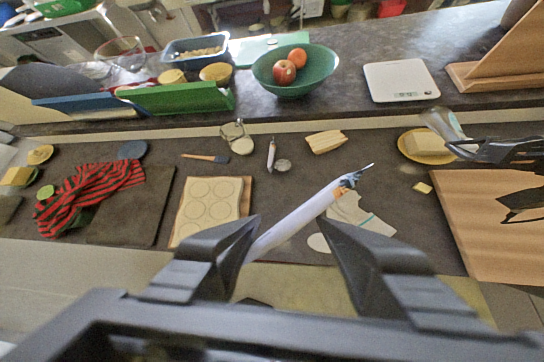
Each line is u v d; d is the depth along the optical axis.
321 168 0.481
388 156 0.465
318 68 0.457
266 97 0.503
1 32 1.593
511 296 0.634
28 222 0.566
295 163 0.501
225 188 0.444
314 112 0.450
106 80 0.694
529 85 0.372
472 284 0.395
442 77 0.432
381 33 0.544
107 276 1.304
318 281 0.445
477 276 0.311
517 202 0.217
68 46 1.746
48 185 0.611
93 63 0.779
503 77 0.388
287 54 0.465
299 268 0.464
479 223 0.344
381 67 0.457
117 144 0.659
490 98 0.386
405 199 0.412
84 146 0.686
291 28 1.656
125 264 1.322
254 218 0.120
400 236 0.381
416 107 0.408
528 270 0.303
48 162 0.679
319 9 1.542
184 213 0.433
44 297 1.312
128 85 0.622
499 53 0.348
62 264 1.406
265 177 0.497
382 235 0.073
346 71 0.496
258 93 0.516
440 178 0.392
